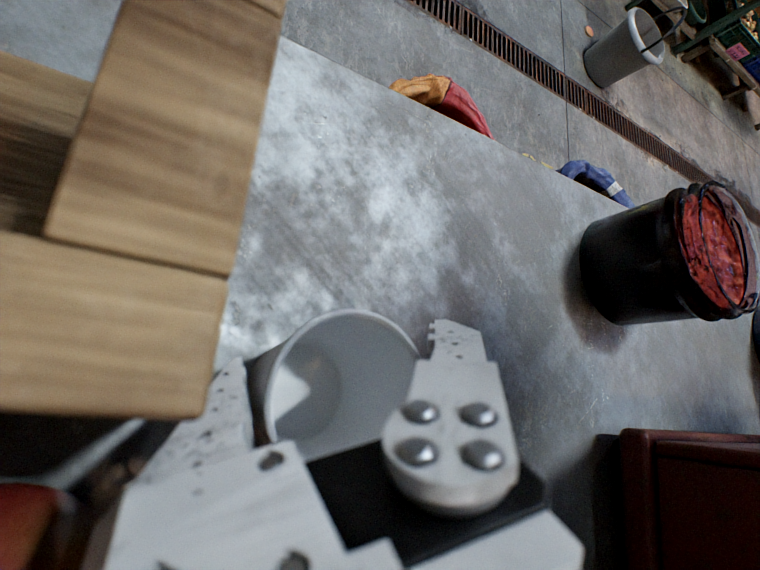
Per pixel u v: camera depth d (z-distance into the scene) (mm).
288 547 52
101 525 61
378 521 60
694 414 313
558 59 1944
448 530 58
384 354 141
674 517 209
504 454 61
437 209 219
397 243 202
